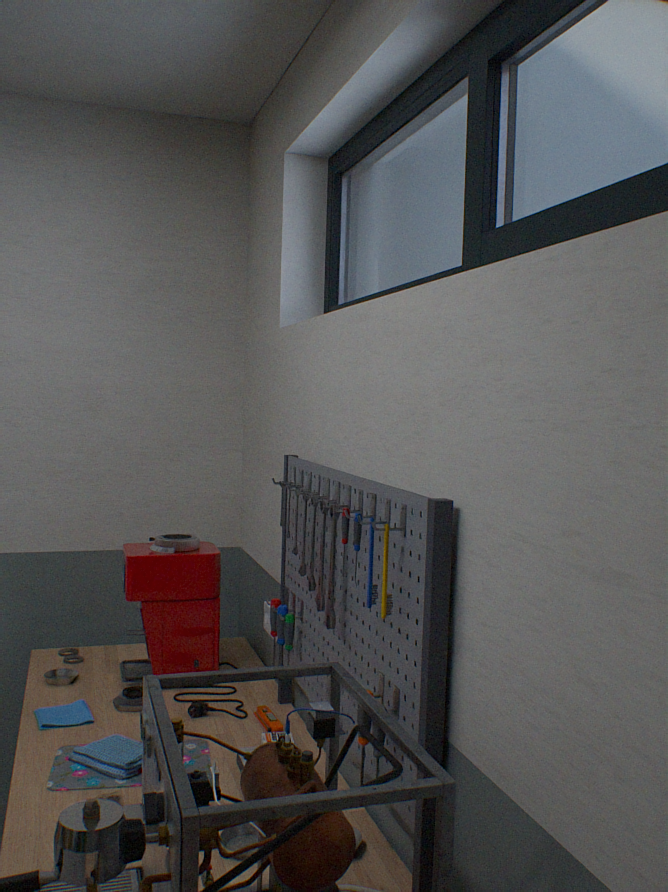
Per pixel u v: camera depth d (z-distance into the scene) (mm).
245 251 3014
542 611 1100
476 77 1560
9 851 1500
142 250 2898
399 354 1597
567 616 1044
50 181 2785
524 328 1153
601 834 968
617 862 937
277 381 2548
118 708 2210
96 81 2596
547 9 1322
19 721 2869
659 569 880
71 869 974
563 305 1061
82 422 2872
